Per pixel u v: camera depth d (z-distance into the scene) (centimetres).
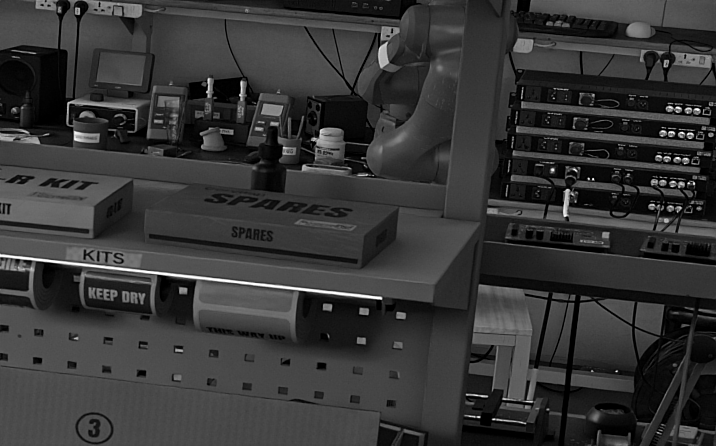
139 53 505.6
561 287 231.4
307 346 214.2
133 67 506.1
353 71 531.3
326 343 213.7
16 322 220.0
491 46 198.4
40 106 502.1
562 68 520.3
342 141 479.9
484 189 202.8
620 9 513.1
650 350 476.7
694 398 454.3
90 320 218.2
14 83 503.9
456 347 208.2
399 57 407.8
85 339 219.0
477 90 199.9
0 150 214.9
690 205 449.6
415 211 206.2
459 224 201.8
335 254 182.0
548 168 451.9
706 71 513.4
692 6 509.4
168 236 185.7
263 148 196.4
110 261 184.4
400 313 398.4
